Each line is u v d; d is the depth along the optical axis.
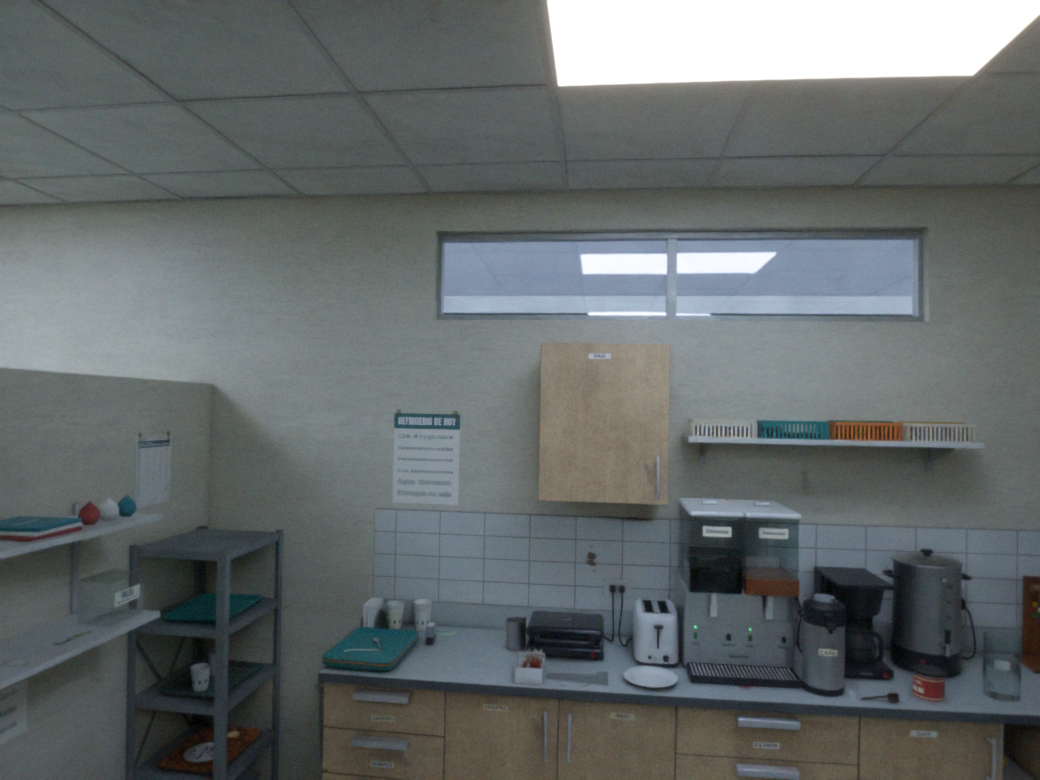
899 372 2.738
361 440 2.991
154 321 3.124
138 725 2.591
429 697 2.336
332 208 3.039
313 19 1.649
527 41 1.738
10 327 3.212
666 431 2.543
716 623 2.444
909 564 2.451
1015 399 2.682
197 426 2.968
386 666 2.363
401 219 3.000
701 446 2.807
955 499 2.698
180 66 1.887
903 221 2.753
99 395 2.373
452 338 2.957
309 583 2.999
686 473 2.824
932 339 2.727
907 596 2.458
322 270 3.036
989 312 2.704
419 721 2.337
